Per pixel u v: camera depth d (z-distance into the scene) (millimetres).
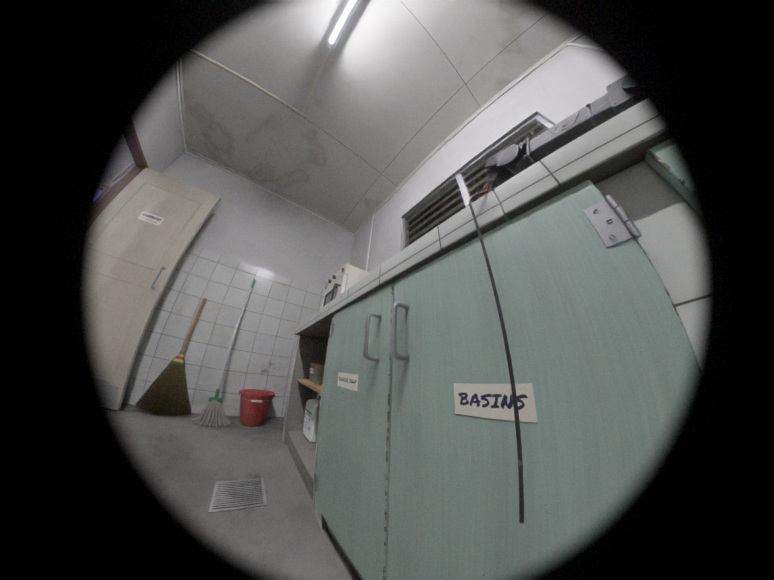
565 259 159
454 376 225
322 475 405
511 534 105
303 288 1996
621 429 85
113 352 601
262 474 570
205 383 1099
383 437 285
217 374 1185
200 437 693
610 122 125
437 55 913
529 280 186
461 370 220
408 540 172
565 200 169
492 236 242
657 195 103
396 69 1017
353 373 432
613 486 72
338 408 441
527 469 125
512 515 114
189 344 1099
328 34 775
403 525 188
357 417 363
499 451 151
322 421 497
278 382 1512
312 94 1151
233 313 1421
